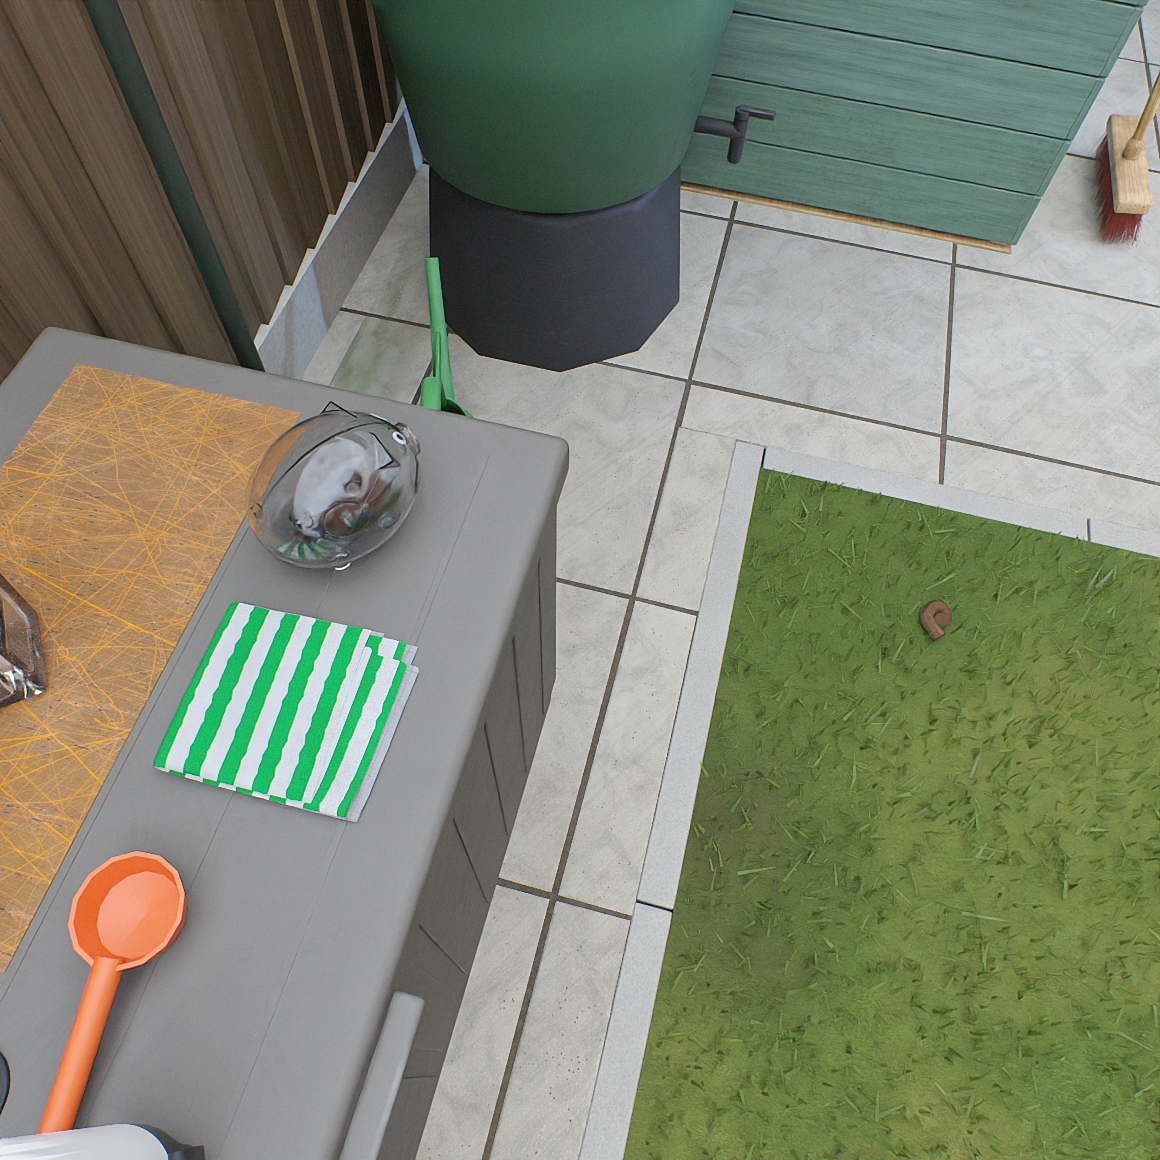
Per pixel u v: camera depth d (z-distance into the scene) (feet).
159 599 2.257
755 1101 3.365
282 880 1.924
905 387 5.207
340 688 2.122
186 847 1.954
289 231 4.679
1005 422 5.096
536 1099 3.353
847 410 5.108
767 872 3.798
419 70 3.842
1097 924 3.716
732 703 4.184
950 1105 3.369
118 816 1.983
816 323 5.455
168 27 3.371
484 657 2.205
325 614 2.252
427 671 2.180
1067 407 5.166
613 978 3.576
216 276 2.965
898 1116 3.348
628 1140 3.291
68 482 2.432
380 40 5.129
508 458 2.512
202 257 2.885
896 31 4.845
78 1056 1.654
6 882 1.901
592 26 3.456
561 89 3.657
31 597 2.251
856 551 4.625
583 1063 3.419
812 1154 3.280
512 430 2.565
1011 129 5.152
